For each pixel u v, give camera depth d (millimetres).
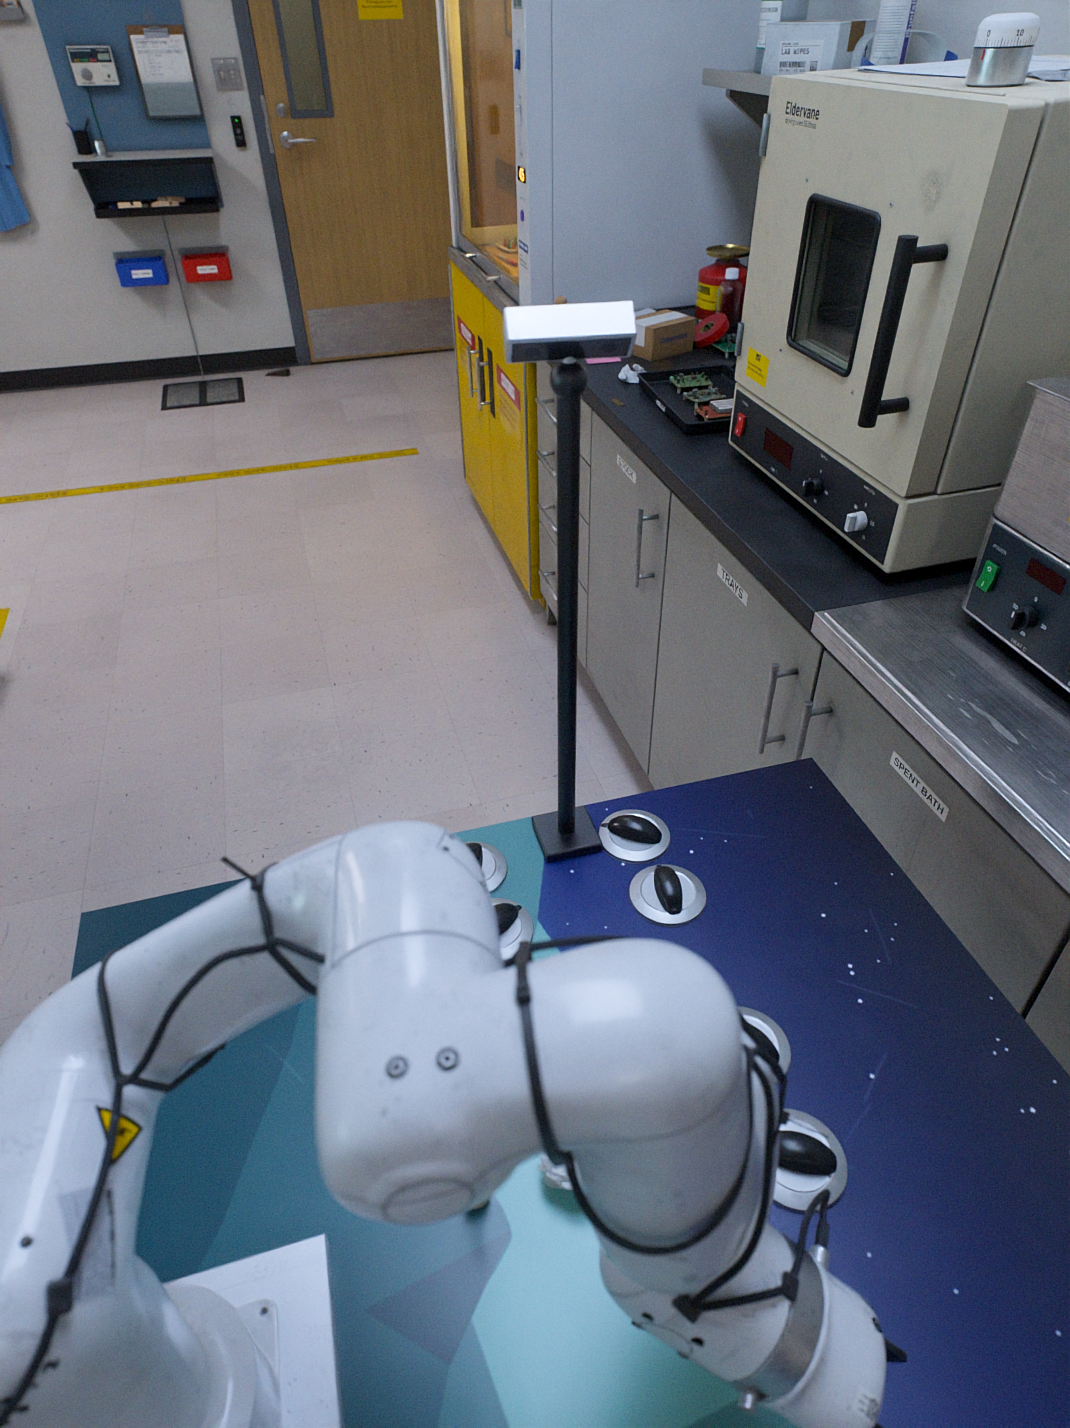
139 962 433
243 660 2728
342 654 2745
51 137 4103
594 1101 310
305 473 3812
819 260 1306
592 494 2107
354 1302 612
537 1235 642
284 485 3720
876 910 861
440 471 3807
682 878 887
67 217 4286
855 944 831
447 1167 309
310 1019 780
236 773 2326
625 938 424
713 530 1460
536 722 2468
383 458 3924
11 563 3228
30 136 4082
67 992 442
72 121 4081
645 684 1996
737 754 1593
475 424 3157
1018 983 997
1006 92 980
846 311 1404
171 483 3749
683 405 1820
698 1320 454
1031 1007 1002
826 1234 540
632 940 358
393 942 357
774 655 1392
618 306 620
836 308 1415
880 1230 641
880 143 1099
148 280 4407
